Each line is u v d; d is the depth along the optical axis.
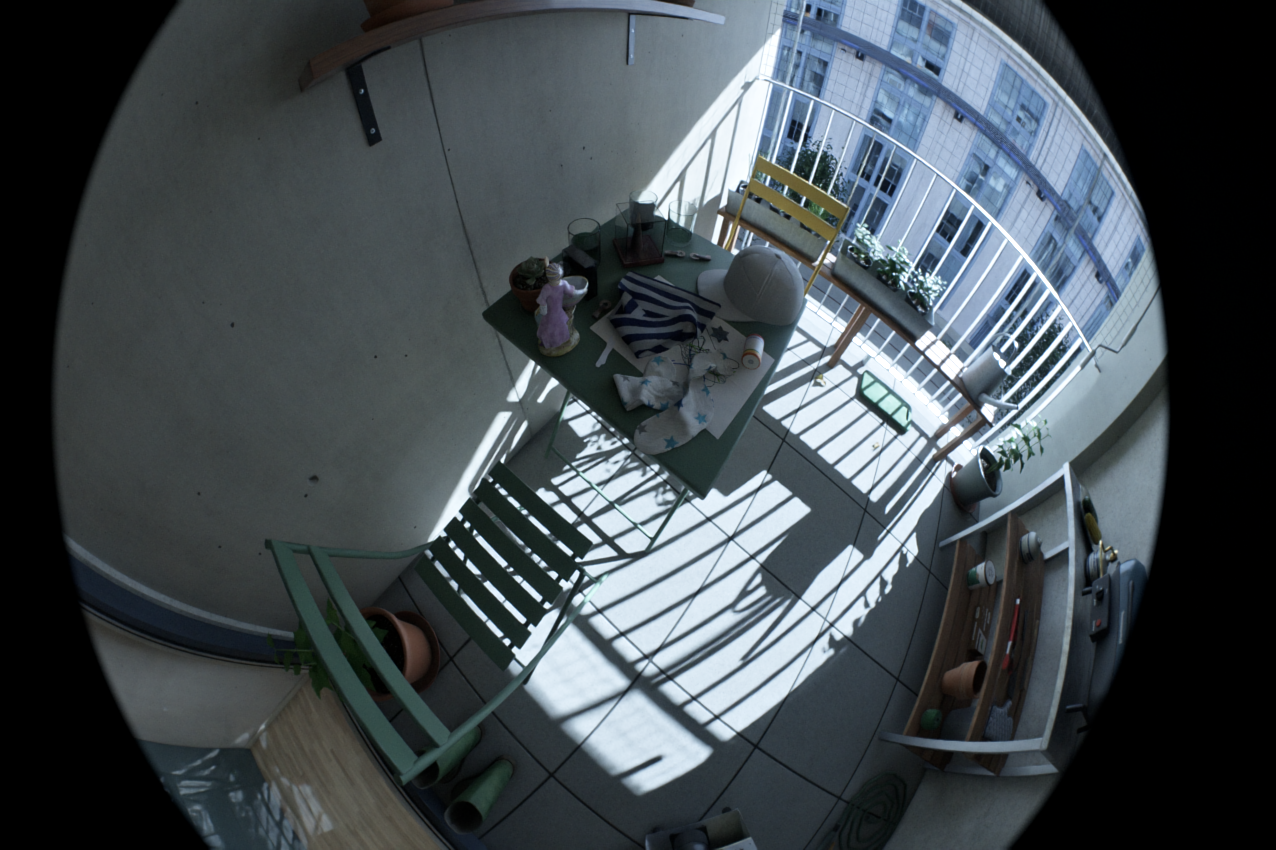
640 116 0.807
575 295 0.566
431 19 0.203
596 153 0.780
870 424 1.392
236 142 0.187
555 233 0.843
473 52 0.400
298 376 0.463
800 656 0.915
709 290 0.733
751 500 1.218
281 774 0.470
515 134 0.577
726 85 1.001
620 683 0.904
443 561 0.673
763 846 0.547
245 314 0.324
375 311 0.552
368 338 0.567
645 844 0.555
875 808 0.515
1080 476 0.422
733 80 1.011
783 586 1.048
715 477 0.520
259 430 0.420
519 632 0.608
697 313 0.702
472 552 0.688
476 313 0.780
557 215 0.810
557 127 0.642
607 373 0.620
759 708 0.837
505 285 0.807
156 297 0.156
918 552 1.054
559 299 0.557
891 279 1.168
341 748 0.651
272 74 0.175
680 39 0.702
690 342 0.650
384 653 0.371
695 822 0.639
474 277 0.715
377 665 0.332
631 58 0.643
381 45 0.186
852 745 0.703
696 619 1.007
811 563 1.083
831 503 1.200
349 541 0.757
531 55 0.480
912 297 1.120
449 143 0.485
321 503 0.624
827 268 1.328
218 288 0.262
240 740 0.419
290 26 0.148
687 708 0.857
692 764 0.756
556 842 0.601
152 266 0.133
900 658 0.840
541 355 0.640
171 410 0.229
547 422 1.382
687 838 0.544
